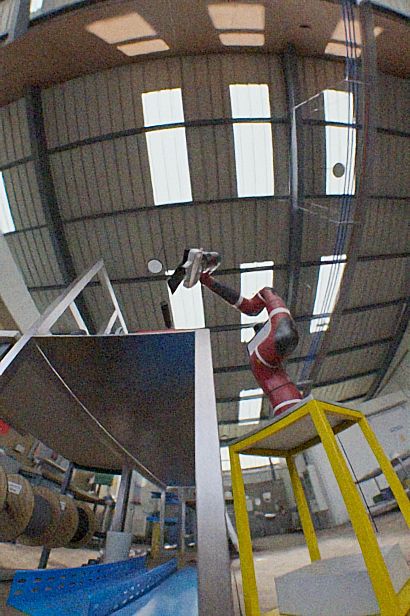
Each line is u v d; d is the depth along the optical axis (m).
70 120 4.522
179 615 0.137
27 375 0.636
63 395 0.628
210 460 0.257
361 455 4.608
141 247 5.934
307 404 0.517
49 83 3.911
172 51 3.752
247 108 4.569
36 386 0.669
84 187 5.234
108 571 0.302
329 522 3.488
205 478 0.234
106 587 0.236
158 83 4.326
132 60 3.888
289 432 0.628
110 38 2.869
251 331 7.103
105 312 6.736
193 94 4.429
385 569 0.135
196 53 3.940
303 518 0.494
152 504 6.167
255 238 5.922
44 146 4.545
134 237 5.810
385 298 6.832
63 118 4.483
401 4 2.629
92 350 0.562
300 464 5.930
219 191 5.415
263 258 6.106
